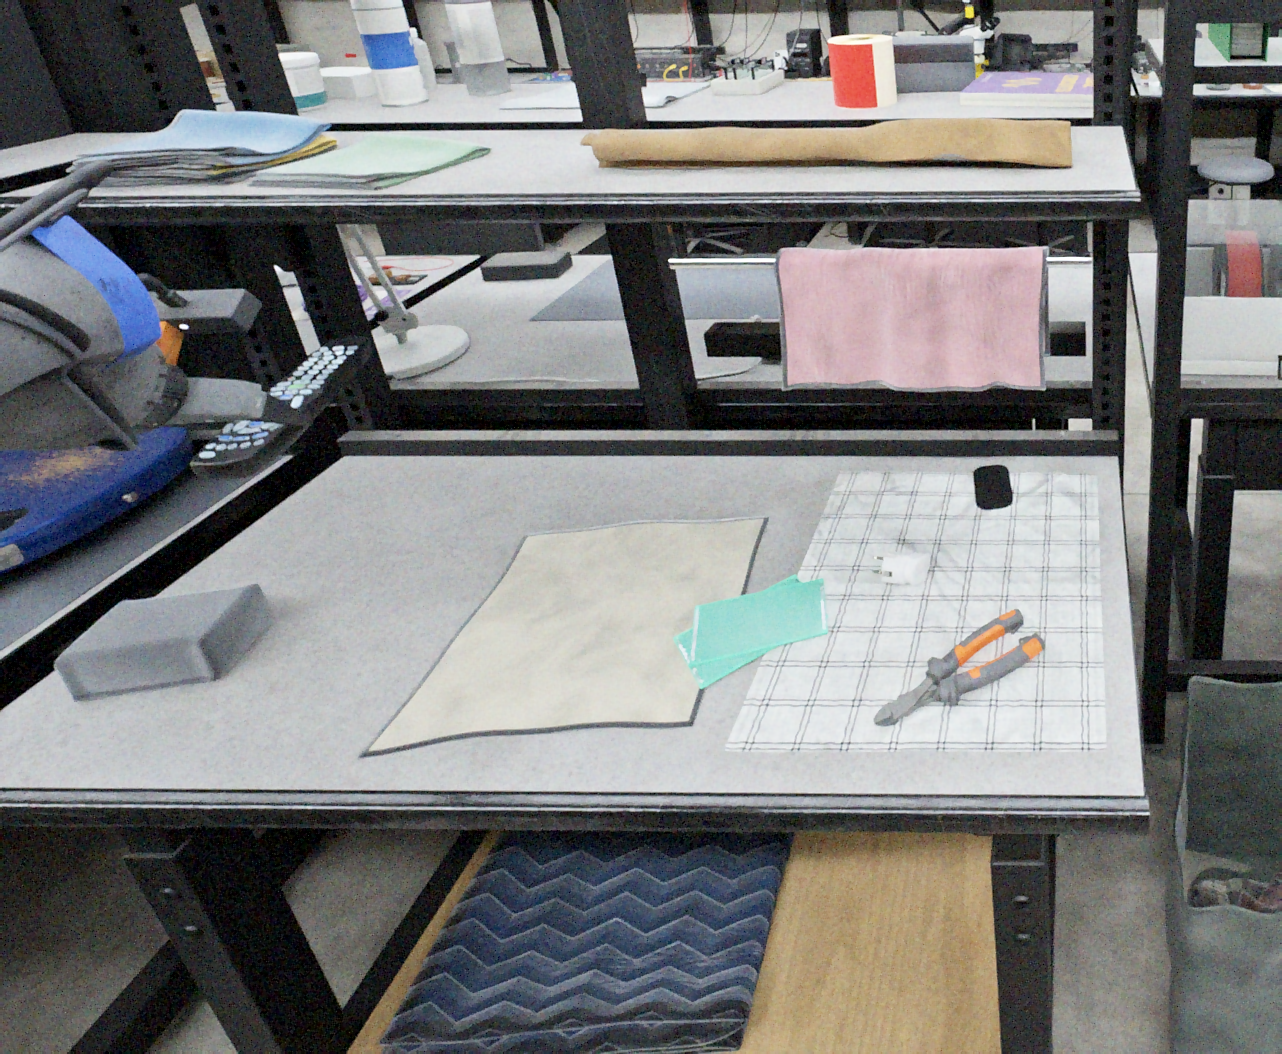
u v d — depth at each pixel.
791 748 0.845
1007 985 0.976
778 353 1.411
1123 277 1.296
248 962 1.005
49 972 1.338
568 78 4.355
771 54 4.729
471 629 0.990
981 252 0.908
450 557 1.107
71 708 0.901
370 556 1.111
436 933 1.267
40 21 1.213
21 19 1.102
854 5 4.627
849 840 1.386
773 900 1.287
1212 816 1.456
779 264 0.905
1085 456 1.296
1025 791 0.801
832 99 1.405
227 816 0.799
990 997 1.182
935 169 0.950
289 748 0.854
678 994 1.161
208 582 1.071
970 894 1.307
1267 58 1.282
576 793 0.806
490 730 0.867
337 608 1.027
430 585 1.061
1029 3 4.606
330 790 0.812
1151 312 1.761
